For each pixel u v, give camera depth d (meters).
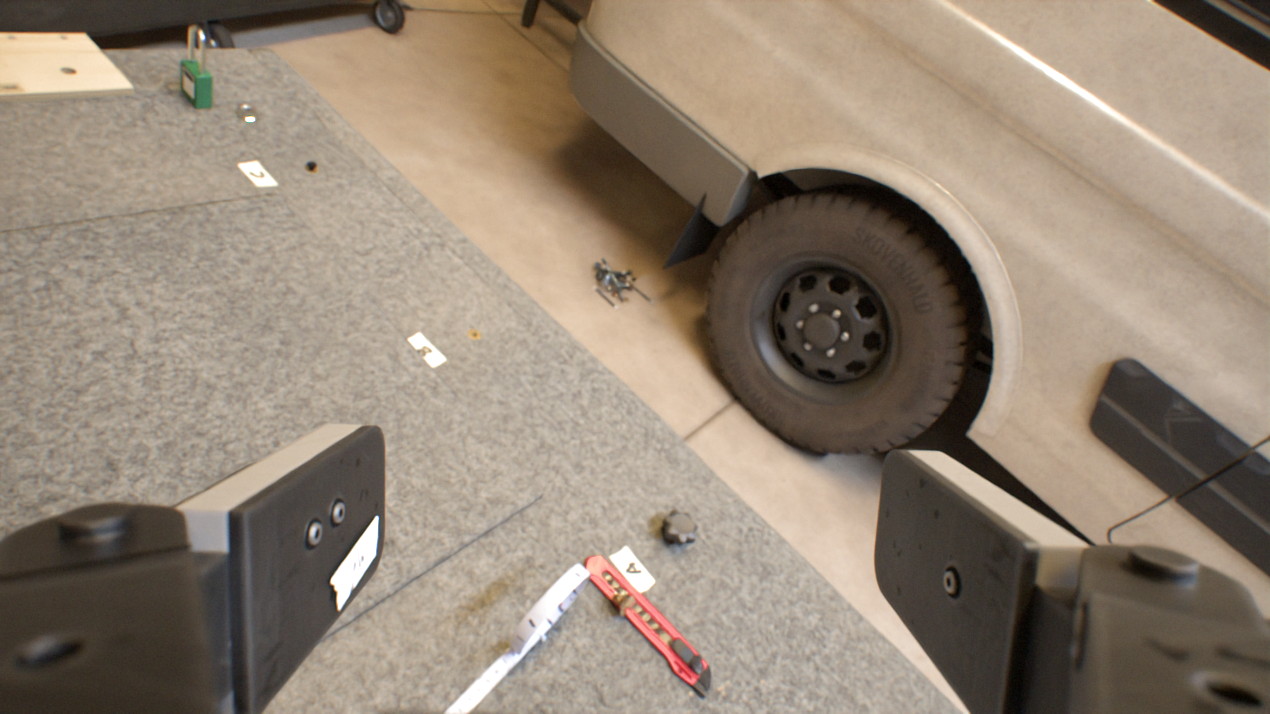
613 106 2.098
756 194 3.386
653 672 0.609
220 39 2.204
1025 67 1.435
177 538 0.056
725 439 2.071
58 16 1.732
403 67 2.800
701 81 1.886
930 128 1.590
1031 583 0.068
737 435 2.106
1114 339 1.501
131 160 0.766
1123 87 1.361
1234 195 1.309
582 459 0.741
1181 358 1.442
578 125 3.096
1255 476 1.417
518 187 2.545
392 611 0.553
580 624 0.611
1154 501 1.571
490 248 2.230
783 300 2.190
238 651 0.067
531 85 3.177
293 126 0.927
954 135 1.565
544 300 2.164
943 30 1.500
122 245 0.678
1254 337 1.366
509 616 0.590
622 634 0.621
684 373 2.204
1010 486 2.541
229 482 0.072
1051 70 1.417
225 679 0.066
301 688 0.491
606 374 0.848
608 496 0.721
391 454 0.643
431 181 2.346
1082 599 0.054
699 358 2.291
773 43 1.737
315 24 2.743
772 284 2.021
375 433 0.098
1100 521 1.683
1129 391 1.503
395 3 2.863
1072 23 1.377
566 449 0.741
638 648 0.619
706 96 1.893
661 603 0.660
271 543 0.070
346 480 0.089
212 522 0.065
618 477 0.744
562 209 2.567
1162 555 0.060
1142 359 1.482
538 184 2.616
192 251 0.708
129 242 0.684
